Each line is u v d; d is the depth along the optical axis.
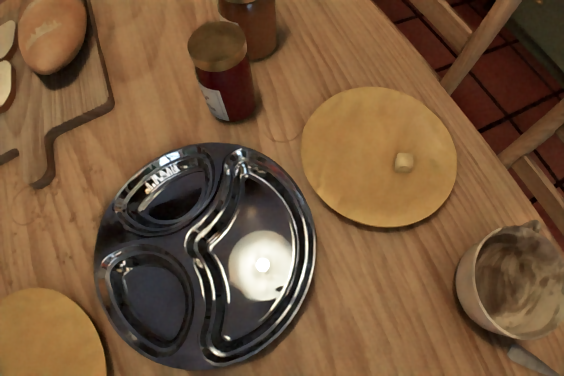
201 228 0.346
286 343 0.321
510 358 0.303
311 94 0.450
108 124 0.438
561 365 0.296
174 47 0.496
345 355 0.315
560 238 1.099
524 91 1.385
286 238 0.365
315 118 0.409
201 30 0.347
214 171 0.371
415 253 0.355
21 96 0.443
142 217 0.377
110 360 0.314
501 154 0.563
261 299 0.338
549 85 1.405
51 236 0.372
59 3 0.428
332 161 0.395
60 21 0.419
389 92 0.424
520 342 0.311
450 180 0.370
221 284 0.342
